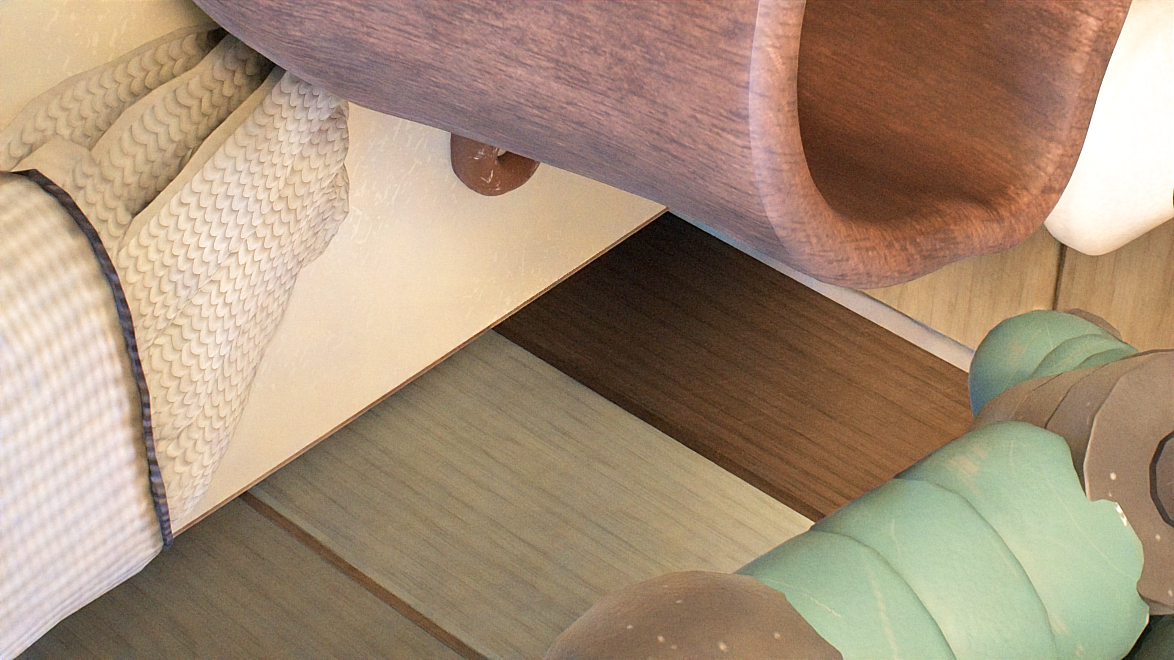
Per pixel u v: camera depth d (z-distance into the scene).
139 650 0.729
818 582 0.143
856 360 0.850
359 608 0.749
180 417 0.484
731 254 0.898
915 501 0.148
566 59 0.366
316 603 0.750
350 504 0.787
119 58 0.482
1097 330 0.210
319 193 0.515
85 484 0.444
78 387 0.434
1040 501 0.148
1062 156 0.419
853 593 0.142
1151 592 0.149
